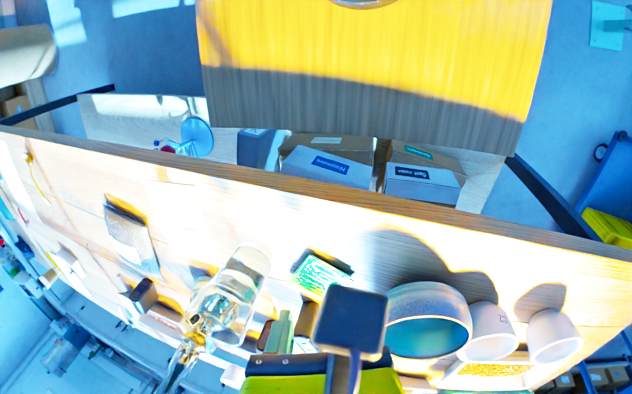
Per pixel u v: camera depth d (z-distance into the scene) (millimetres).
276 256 334
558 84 816
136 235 356
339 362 83
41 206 477
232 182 281
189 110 927
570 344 263
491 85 307
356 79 346
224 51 353
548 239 253
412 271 301
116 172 318
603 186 854
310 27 316
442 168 732
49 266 798
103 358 1752
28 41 893
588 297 272
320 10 300
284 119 400
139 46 1070
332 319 78
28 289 1354
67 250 575
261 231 314
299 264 333
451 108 339
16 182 461
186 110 930
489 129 341
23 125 1250
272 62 352
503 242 253
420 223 261
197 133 956
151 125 1001
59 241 561
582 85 781
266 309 420
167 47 1059
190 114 937
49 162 356
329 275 321
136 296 434
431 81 325
